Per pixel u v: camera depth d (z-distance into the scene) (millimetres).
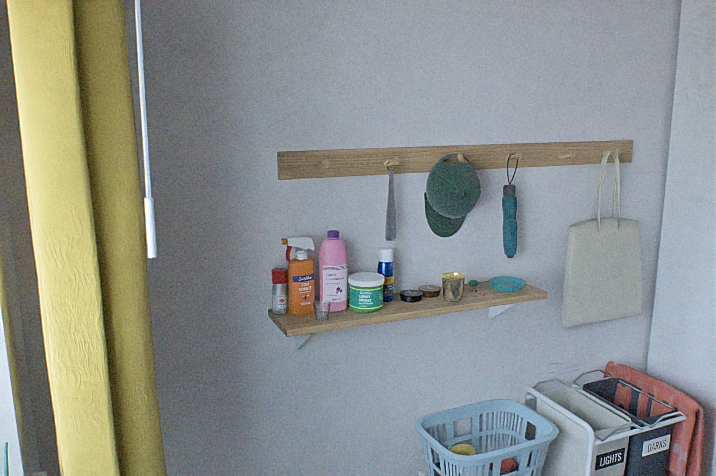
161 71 1700
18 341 1580
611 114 2312
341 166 1930
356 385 2120
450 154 2066
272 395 2010
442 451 2003
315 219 1951
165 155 1746
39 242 1144
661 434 2220
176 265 1816
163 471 1346
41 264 1154
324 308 1921
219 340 1908
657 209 2492
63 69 1090
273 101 1831
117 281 1218
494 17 2051
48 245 1144
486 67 2075
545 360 2418
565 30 2165
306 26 1825
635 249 2391
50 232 1138
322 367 2059
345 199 1976
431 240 2122
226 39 1748
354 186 1979
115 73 1165
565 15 2154
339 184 1959
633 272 2401
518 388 2394
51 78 1087
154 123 1719
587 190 2336
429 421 2218
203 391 1920
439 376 2242
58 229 1139
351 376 2106
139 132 1709
